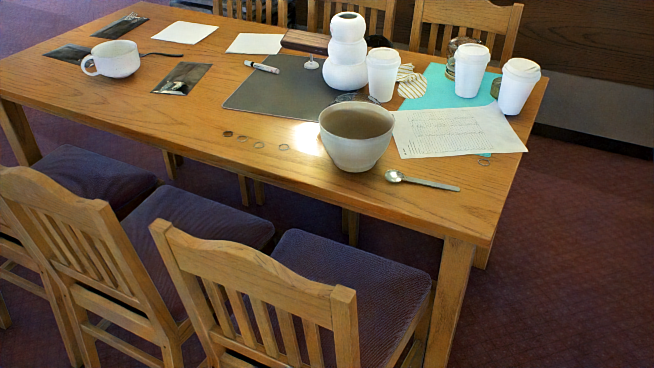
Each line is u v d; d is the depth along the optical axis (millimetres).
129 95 1410
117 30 1776
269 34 1742
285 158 1164
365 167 1110
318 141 1219
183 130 1263
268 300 819
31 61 1592
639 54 2179
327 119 1140
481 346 1624
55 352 1618
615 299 1769
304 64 1541
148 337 1220
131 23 1832
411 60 1579
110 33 1753
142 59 1599
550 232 2039
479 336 1654
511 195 2226
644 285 1818
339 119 1165
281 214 2137
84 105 1367
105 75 1458
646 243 1987
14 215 1096
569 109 2440
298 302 777
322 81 1463
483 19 1736
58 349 1627
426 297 1256
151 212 1447
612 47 2211
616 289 1805
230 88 1439
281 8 2077
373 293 1207
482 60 1298
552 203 2181
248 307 1188
